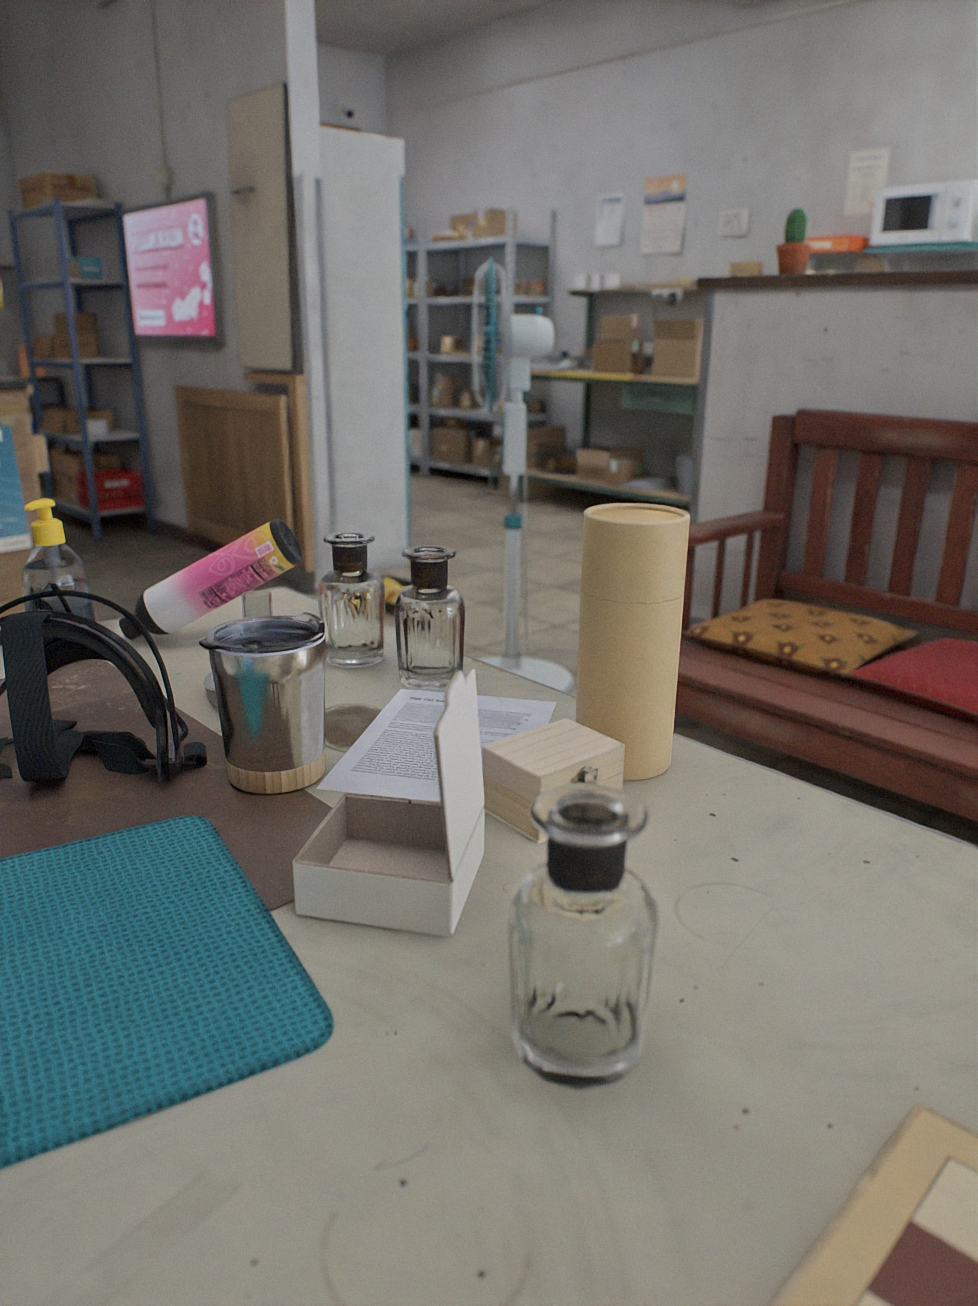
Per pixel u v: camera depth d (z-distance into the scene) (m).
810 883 0.582
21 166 5.431
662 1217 0.360
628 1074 0.431
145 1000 0.472
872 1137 0.397
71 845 0.611
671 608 0.676
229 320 4.053
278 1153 0.388
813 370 2.372
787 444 2.377
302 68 3.395
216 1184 0.373
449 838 0.510
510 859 0.606
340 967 0.502
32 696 0.660
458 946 0.521
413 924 0.531
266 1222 0.357
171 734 0.784
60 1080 0.420
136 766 0.709
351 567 0.921
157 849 0.607
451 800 0.514
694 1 5.091
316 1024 0.457
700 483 2.699
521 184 6.291
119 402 5.108
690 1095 0.419
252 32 3.474
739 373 2.529
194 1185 0.372
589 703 0.707
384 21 6.147
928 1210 0.351
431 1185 0.374
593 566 0.674
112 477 4.897
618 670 0.684
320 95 6.733
